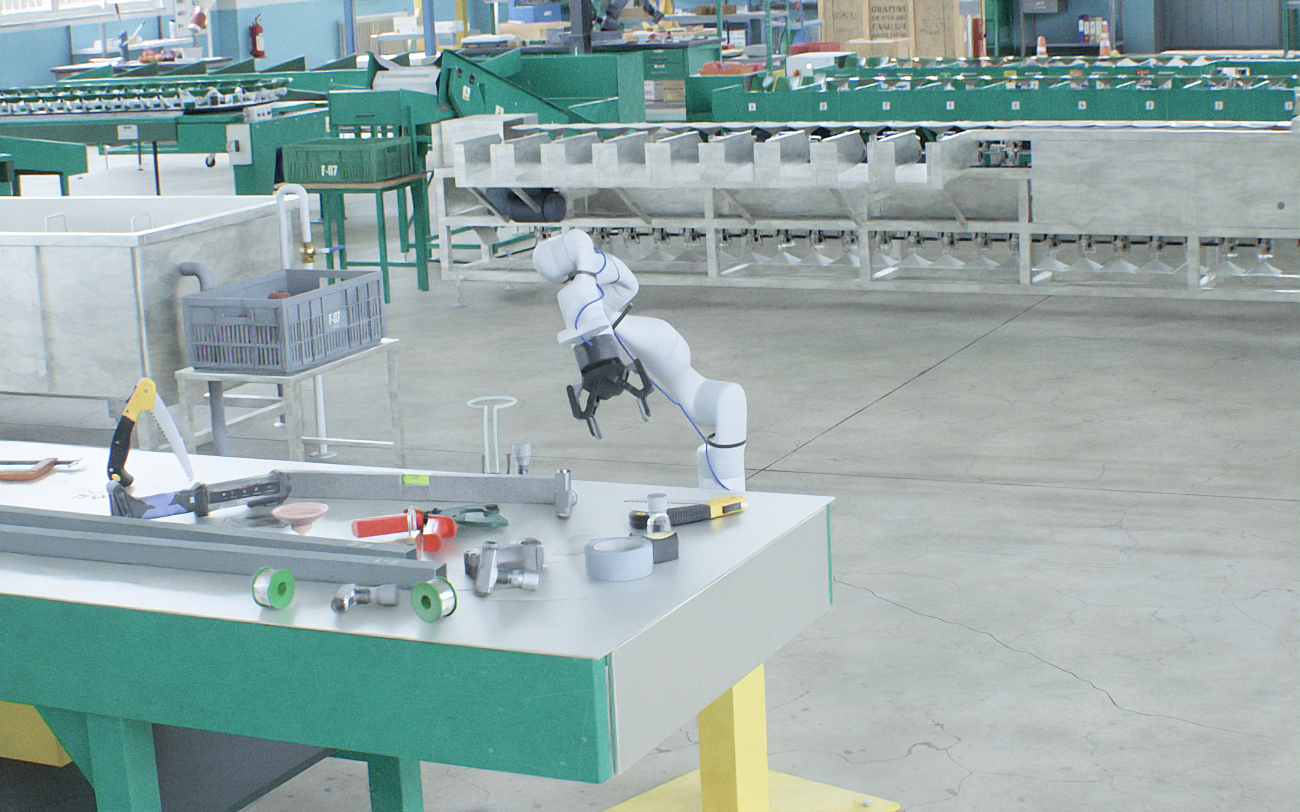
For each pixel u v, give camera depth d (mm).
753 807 4700
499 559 3741
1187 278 10407
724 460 4540
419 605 3507
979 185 10656
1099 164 10054
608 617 3484
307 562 3750
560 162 10687
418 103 12086
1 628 3793
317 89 18143
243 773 4349
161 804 4201
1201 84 14019
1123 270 10249
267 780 4308
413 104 12041
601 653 3311
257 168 14497
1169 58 14629
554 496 4185
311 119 15026
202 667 3619
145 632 3656
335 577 3733
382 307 7712
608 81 17948
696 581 3652
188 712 3651
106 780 3784
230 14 25964
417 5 28538
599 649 3330
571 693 3331
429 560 3851
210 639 3600
